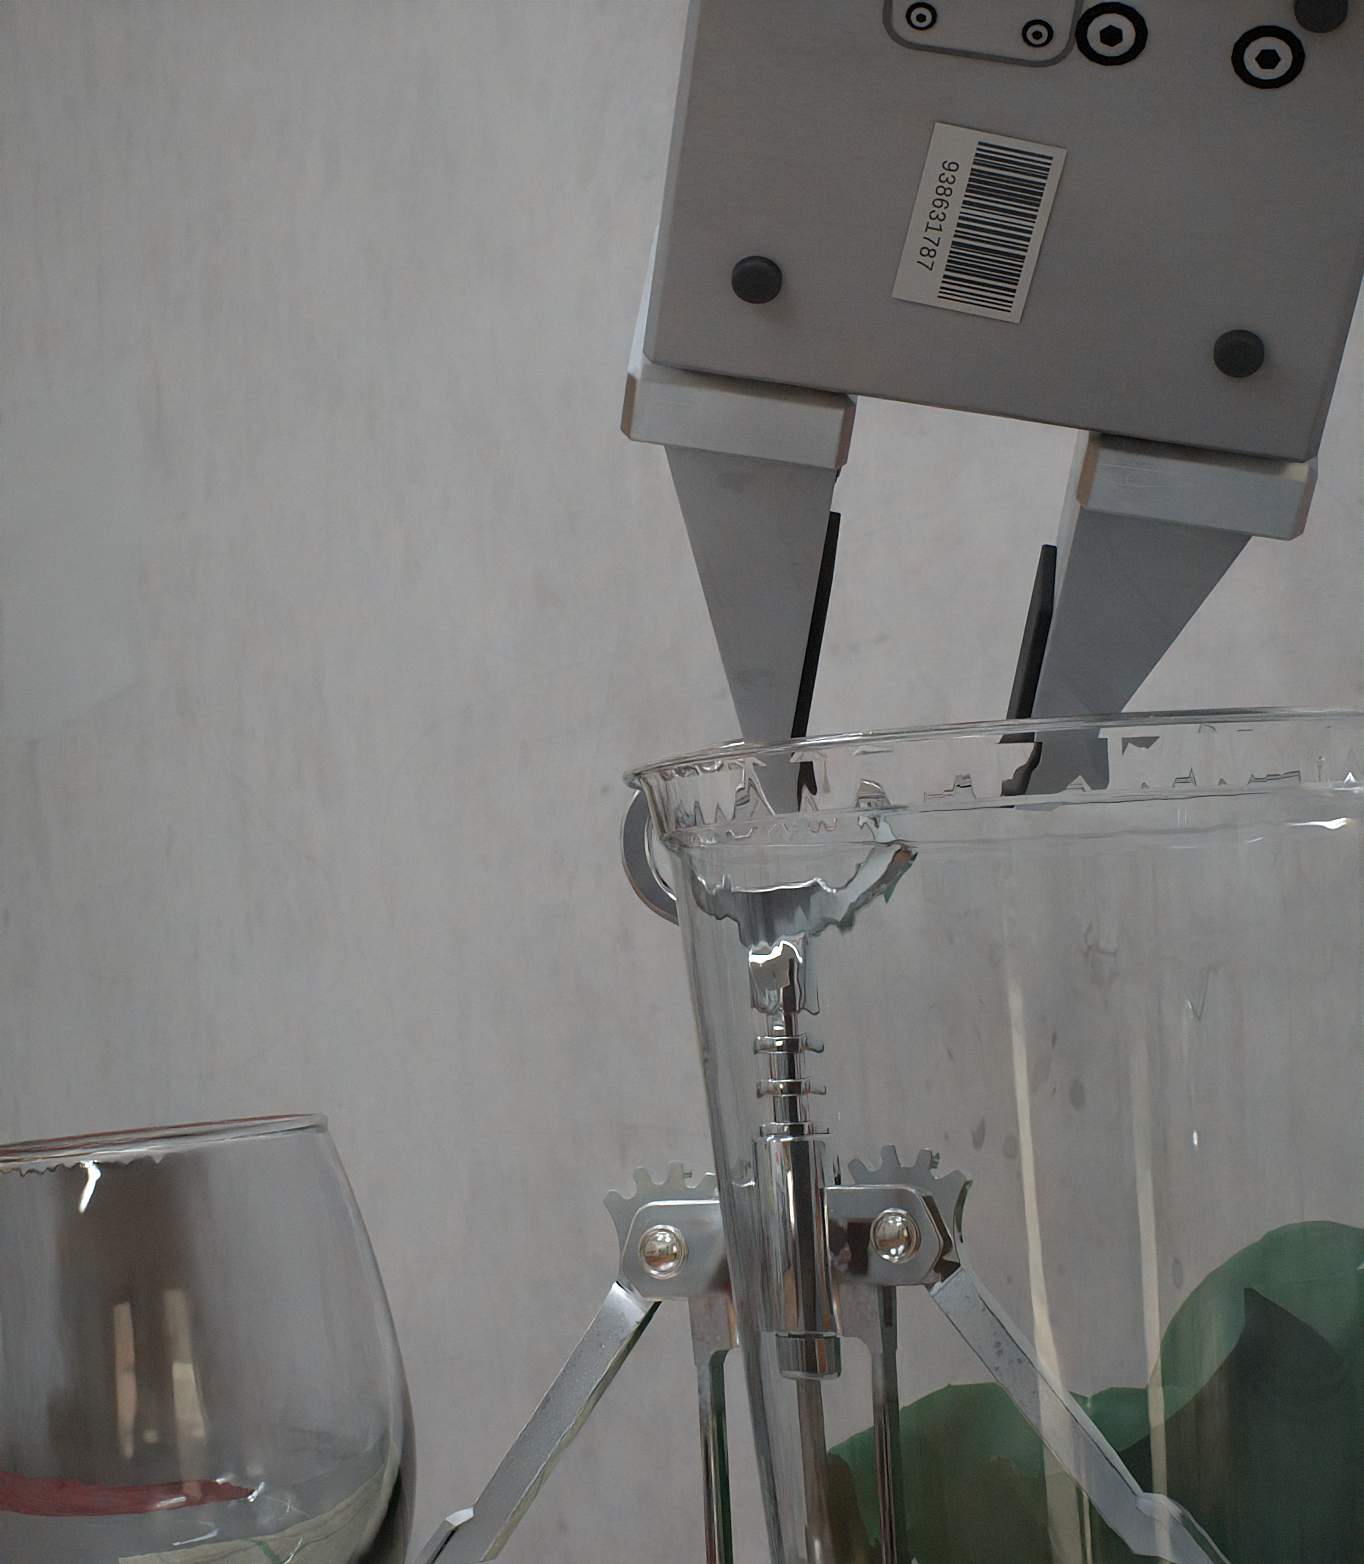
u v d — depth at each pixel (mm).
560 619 2155
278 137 2518
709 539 583
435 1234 2325
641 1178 704
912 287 539
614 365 2089
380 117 2368
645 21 2049
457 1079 2292
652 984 2063
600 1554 2132
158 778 2745
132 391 2779
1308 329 538
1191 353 542
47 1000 2978
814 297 542
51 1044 2972
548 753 2172
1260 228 530
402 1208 2369
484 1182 2260
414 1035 2348
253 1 2553
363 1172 2423
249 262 2568
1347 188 525
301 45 2480
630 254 2070
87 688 2880
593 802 2122
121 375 2798
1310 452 550
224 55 2602
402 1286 2372
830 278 540
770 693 602
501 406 2219
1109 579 580
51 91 2928
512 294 2203
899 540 1825
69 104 2891
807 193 533
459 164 2265
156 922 2755
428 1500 2342
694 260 540
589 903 2129
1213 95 519
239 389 2589
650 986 2065
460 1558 714
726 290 543
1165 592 581
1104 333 541
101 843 2858
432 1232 2329
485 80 2230
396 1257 2379
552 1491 2186
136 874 2791
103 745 2850
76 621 2898
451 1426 2310
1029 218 532
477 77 2240
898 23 517
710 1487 696
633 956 2082
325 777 2467
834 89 523
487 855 2248
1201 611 1608
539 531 2177
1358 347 1511
